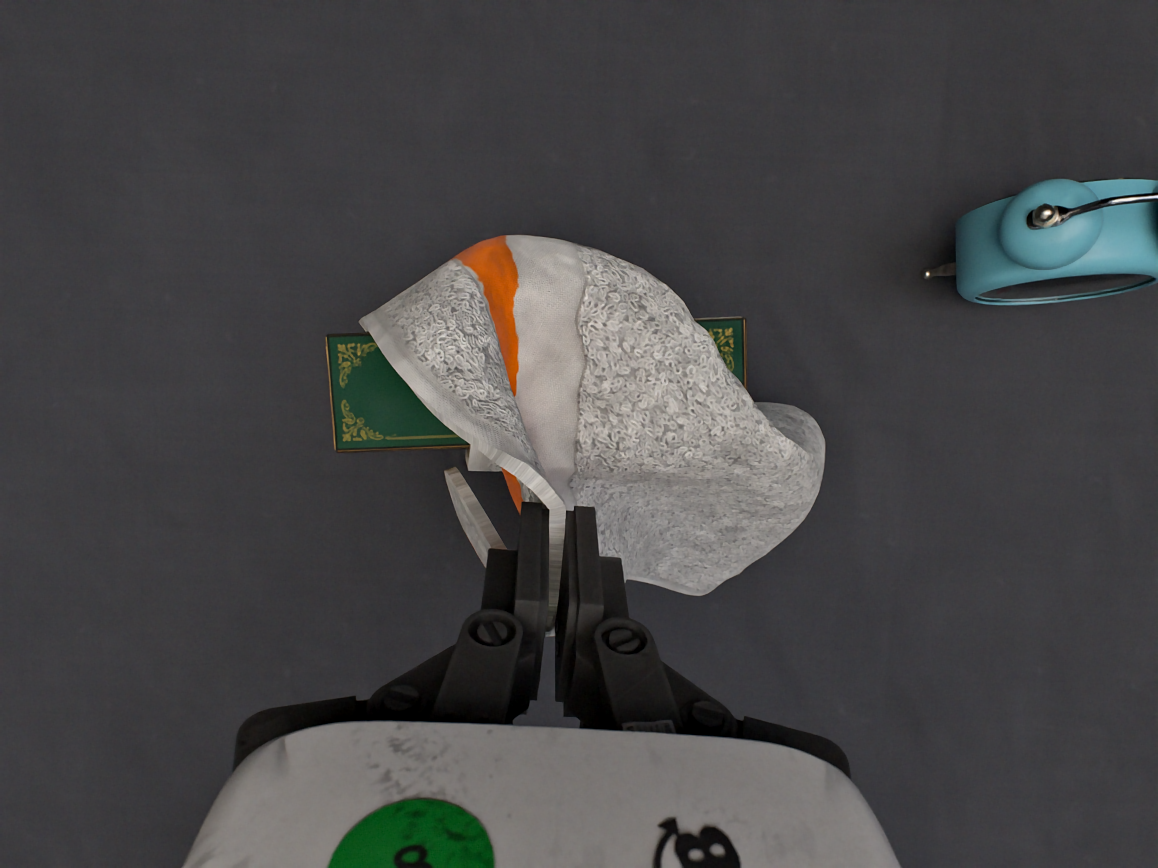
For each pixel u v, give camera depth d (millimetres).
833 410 360
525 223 354
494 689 135
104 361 367
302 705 136
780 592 371
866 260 351
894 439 361
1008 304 336
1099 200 248
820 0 339
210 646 383
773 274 353
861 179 347
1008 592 368
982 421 359
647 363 217
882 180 347
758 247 352
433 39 345
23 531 378
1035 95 341
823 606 372
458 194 353
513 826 102
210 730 388
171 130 353
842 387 359
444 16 344
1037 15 337
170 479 373
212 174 355
